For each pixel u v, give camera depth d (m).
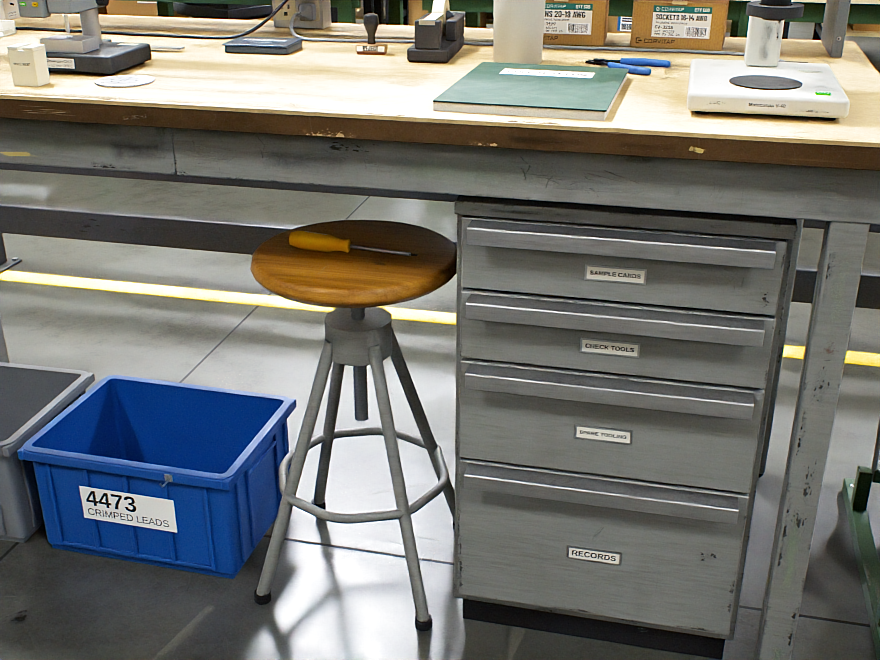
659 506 1.457
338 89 1.430
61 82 1.474
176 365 2.579
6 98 1.397
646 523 1.513
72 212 3.037
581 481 1.496
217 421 2.013
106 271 3.168
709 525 1.489
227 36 1.825
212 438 2.033
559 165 1.291
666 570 1.538
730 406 1.370
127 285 3.062
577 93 1.340
